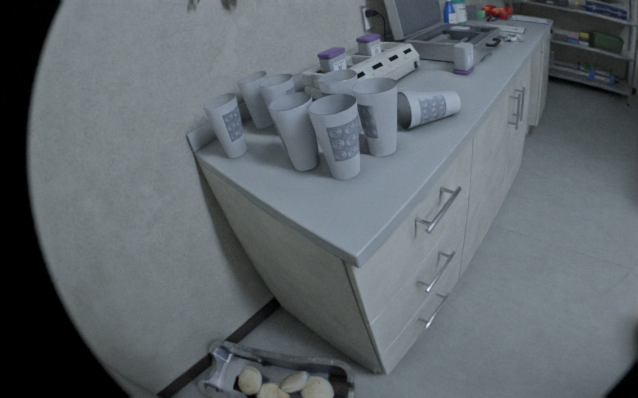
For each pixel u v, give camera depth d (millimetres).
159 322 772
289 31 989
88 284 545
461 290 1225
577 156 1846
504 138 1143
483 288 1208
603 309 910
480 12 1972
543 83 1974
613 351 717
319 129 546
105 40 511
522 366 842
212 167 735
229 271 1013
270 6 898
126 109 617
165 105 714
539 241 1349
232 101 681
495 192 1252
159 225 761
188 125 789
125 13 533
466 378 867
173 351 818
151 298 747
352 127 553
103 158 583
